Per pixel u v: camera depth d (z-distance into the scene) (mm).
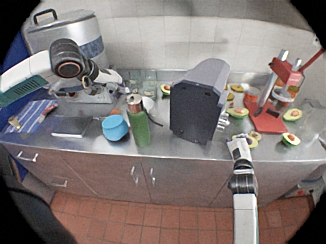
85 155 674
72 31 539
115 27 858
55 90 610
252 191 400
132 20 827
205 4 742
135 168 748
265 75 977
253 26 790
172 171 740
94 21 614
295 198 1236
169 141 687
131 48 945
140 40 907
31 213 83
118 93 527
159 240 1081
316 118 837
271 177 728
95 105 887
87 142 692
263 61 927
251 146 604
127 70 1040
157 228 1145
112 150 658
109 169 783
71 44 314
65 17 519
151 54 965
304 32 753
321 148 621
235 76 1007
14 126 778
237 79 1022
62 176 940
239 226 358
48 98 974
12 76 282
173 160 640
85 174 866
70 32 536
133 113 531
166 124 767
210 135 594
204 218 1189
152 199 1077
